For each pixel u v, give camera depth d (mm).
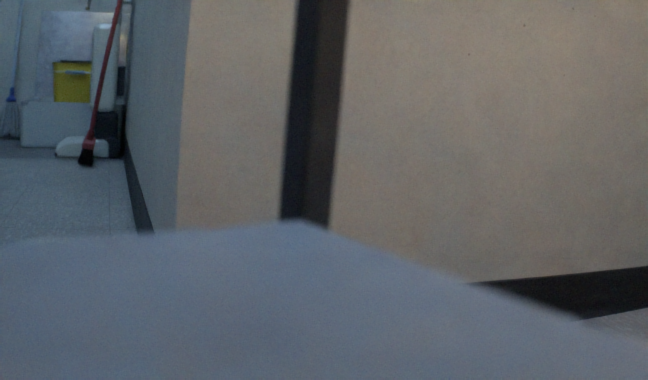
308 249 292
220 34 769
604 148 1050
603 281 1116
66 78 2984
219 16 763
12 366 140
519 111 959
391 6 844
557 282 1065
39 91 3388
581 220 1061
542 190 1010
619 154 1069
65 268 225
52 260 232
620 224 1107
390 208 908
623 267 1138
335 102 409
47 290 199
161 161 1021
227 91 788
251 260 265
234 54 781
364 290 238
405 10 853
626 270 1139
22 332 162
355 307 218
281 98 816
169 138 909
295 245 297
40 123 2901
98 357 155
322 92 401
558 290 1070
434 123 906
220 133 796
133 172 1924
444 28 881
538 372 169
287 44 803
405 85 876
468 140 934
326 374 162
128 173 2267
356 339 188
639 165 1098
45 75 3382
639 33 1036
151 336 174
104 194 1911
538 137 984
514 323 210
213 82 779
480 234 978
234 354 169
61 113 2932
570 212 1046
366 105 861
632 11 1020
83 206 1709
